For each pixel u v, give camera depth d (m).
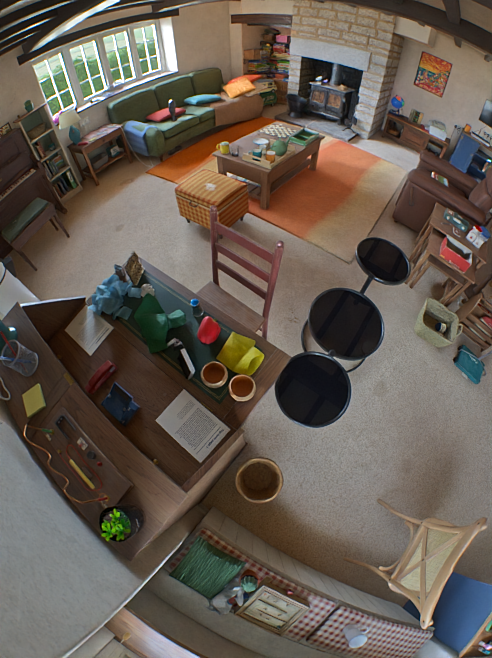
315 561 1.206
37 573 0.235
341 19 1.730
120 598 0.325
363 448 1.503
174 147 2.927
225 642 0.656
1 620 0.090
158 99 2.679
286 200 2.449
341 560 1.197
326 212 2.379
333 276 2.051
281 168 2.141
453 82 2.001
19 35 0.573
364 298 1.634
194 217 2.135
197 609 0.764
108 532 0.410
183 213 2.184
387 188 2.630
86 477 0.514
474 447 1.434
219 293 1.448
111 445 0.583
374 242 1.667
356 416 1.592
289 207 2.399
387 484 1.393
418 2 0.585
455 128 2.629
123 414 0.817
